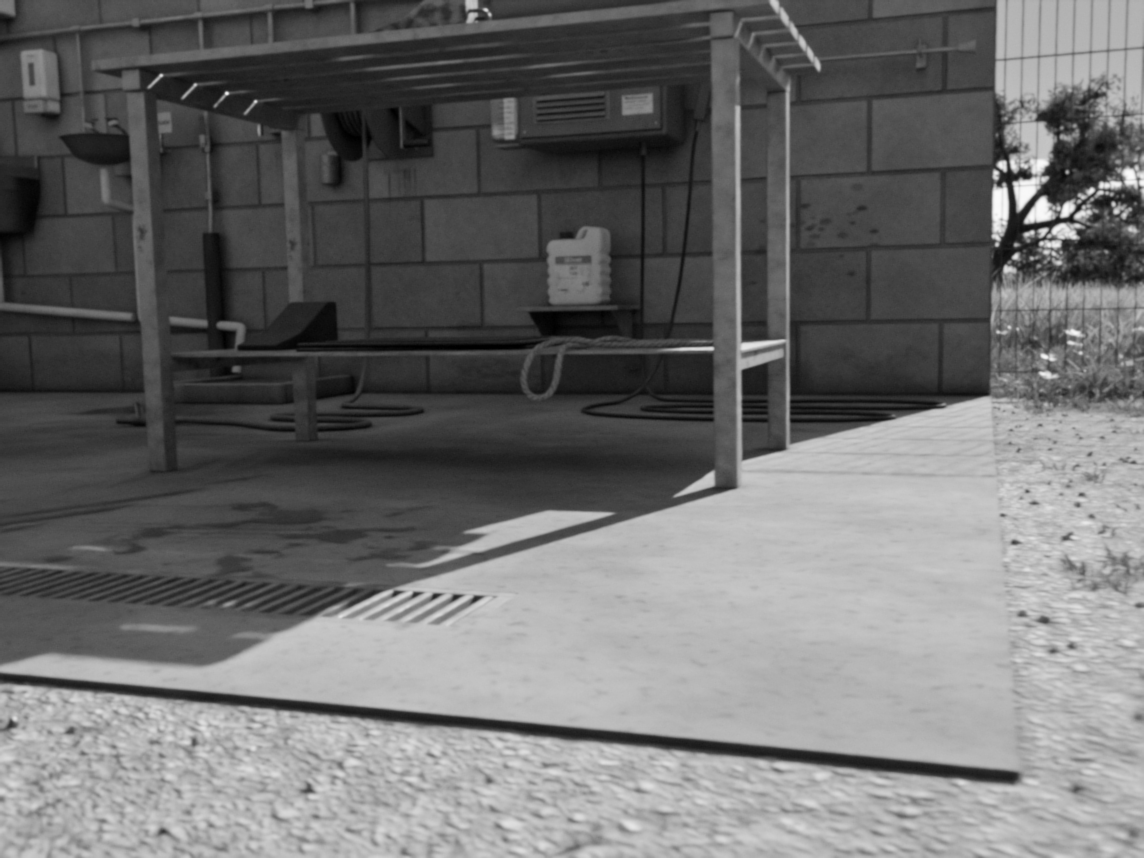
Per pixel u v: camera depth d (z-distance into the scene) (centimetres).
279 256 457.2
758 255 399.3
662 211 408.3
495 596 130.1
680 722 89.6
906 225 383.4
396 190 438.7
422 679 101.3
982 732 86.4
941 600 124.3
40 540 168.3
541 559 148.4
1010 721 88.6
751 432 288.6
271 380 459.7
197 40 458.6
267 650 111.1
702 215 403.9
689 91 401.0
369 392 450.8
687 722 89.6
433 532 167.9
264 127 453.4
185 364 244.5
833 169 388.7
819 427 296.8
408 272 440.7
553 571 141.6
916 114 378.9
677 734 87.2
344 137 414.0
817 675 100.2
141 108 231.2
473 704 94.7
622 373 418.5
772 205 248.2
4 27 486.3
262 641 114.2
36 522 183.1
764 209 397.1
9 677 106.1
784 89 243.6
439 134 431.1
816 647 108.3
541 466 235.0
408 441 284.5
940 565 140.6
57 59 478.7
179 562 151.3
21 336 500.0
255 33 450.4
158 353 235.9
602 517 177.0
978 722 88.5
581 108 383.3
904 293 385.7
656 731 87.9
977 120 373.4
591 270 396.8
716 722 89.5
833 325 393.9
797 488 200.6
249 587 137.0
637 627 116.2
